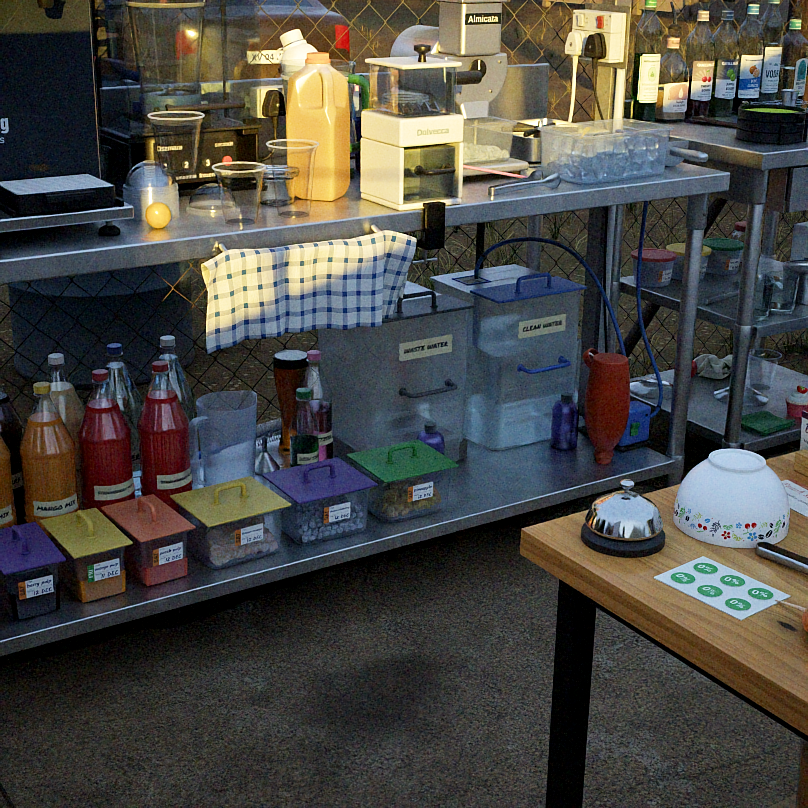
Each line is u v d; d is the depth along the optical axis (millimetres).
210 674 2529
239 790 2194
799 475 1536
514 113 3261
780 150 2998
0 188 2137
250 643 2639
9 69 2137
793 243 3601
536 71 3260
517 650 2627
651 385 3657
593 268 3301
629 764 2277
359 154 2989
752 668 1136
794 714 1103
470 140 2876
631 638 2678
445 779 2230
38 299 4018
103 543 2365
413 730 2363
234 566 2517
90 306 3996
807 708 1089
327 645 2636
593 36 3039
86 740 2321
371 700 2451
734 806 2172
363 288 2337
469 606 2793
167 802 2162
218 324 2220
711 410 3475
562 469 2984
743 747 2328
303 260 2268
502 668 2563
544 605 2802
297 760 2274
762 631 1196
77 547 2349
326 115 2429
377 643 2646
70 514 2478
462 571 2943
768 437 3299
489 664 2577
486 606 2794
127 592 2414
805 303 3337
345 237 2358
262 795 2182
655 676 2544
